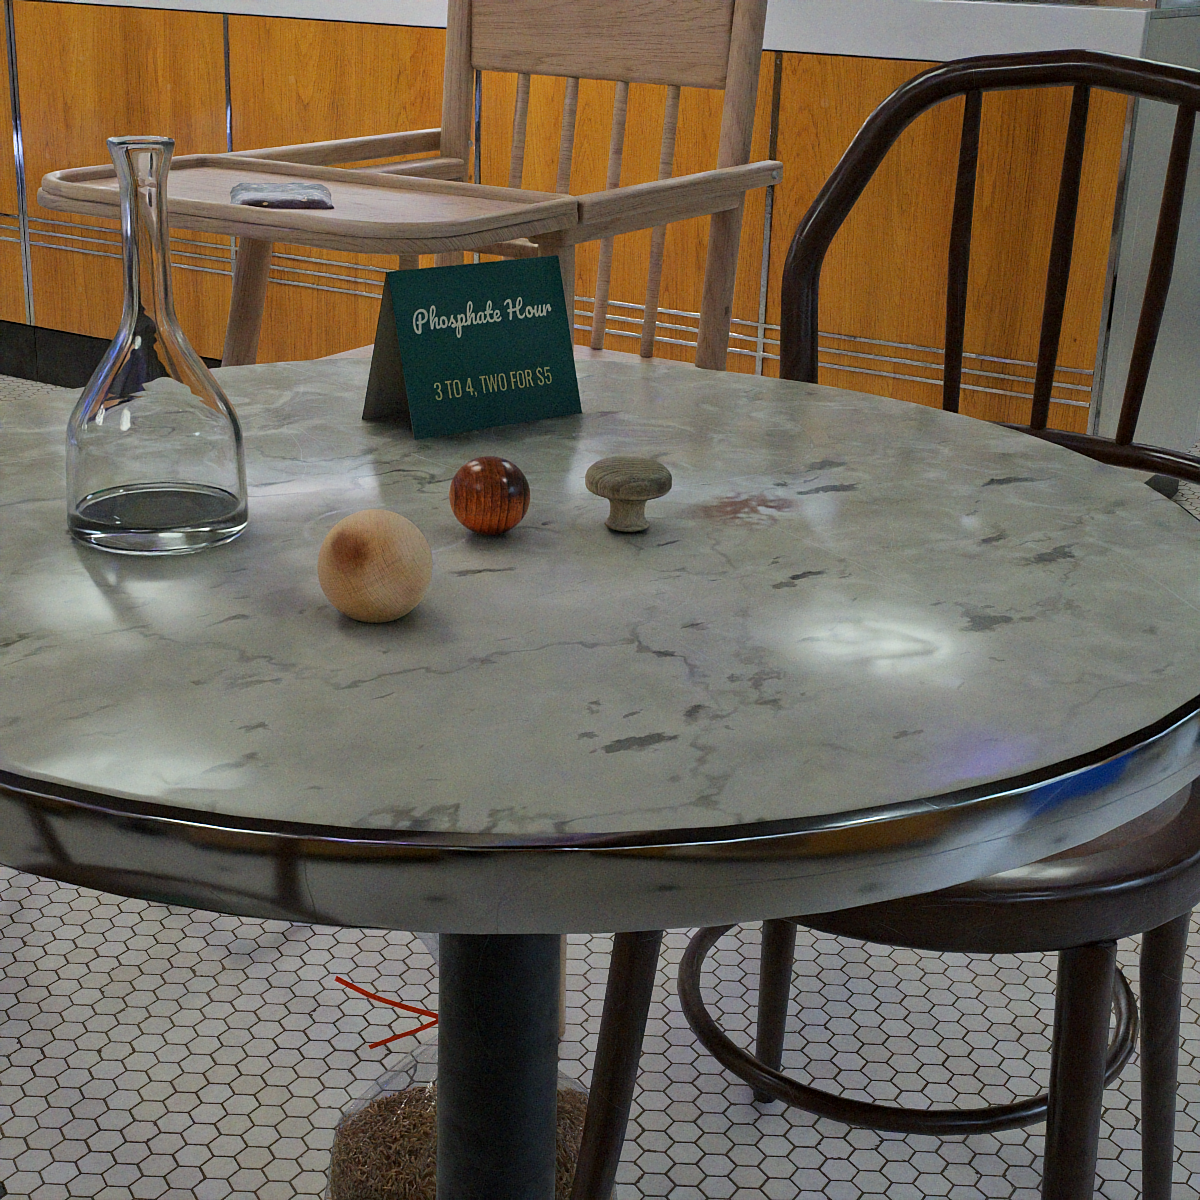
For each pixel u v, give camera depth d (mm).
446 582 696
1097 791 575
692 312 3205
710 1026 1265
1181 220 3094
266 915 518
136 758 543
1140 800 595
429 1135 1350
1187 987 1871
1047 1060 1741
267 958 1866
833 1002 1824
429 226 1408
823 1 2932
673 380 1019
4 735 555
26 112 3879
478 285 907
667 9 1870
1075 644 656
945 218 2929
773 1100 1664
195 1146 1579
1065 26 2753
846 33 2927
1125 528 788
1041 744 574
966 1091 1690
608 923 517
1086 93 1326
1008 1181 1570
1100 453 1366
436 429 892
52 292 3984
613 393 986
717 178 1761
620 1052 1253
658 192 1671
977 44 2826
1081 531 782
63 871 533
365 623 653
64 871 533
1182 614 689
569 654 631
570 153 1971
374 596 639
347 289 3572
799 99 3000
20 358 4101
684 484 829
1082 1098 1119
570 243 1613
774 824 521
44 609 656
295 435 886
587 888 512
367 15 3377
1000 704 602
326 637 639
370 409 917
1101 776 574
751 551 743
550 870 510
